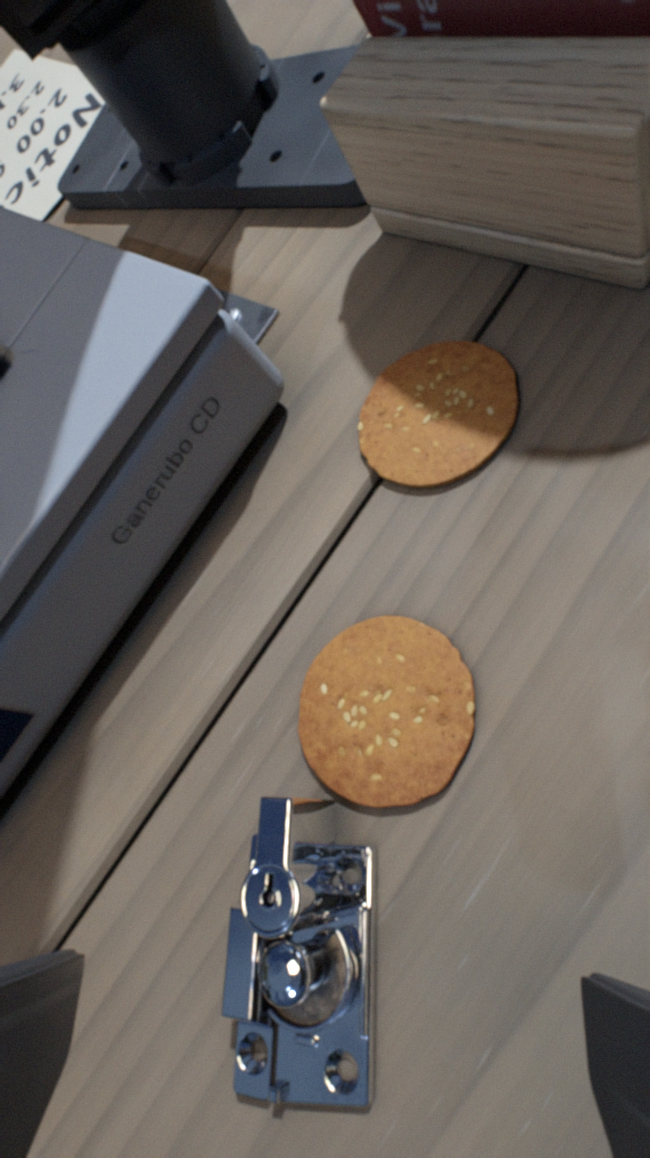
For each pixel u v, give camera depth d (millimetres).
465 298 206
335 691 175
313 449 212
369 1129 139
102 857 194
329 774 168
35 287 216
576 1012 130
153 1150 158
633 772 140
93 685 220
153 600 221
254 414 210
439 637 167
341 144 201
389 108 176
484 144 165
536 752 150
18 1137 67
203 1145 153
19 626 185
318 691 177
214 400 196
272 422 225
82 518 185
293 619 193
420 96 171
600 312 182
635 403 169
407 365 203
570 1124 124
